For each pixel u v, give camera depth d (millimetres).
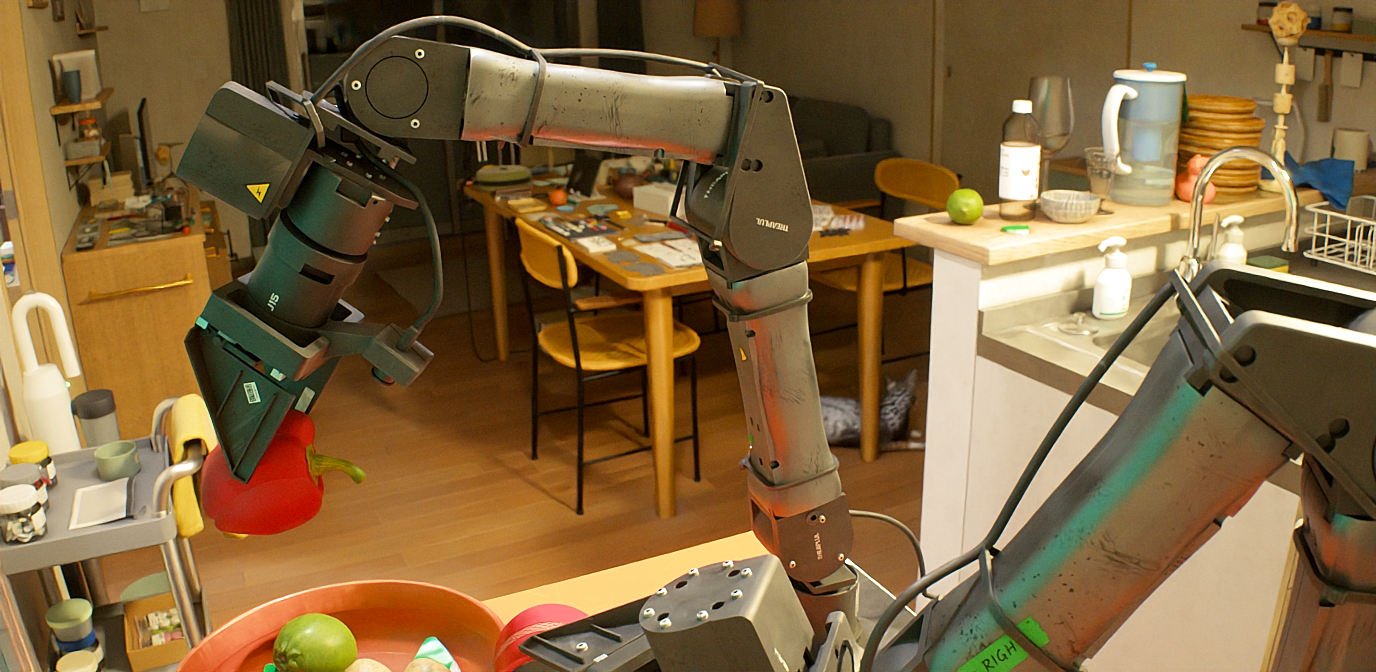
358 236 614
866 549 2683
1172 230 1839
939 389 1819
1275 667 424
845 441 3238
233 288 613
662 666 470
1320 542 373
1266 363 335
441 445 3366
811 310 4649
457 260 5638
